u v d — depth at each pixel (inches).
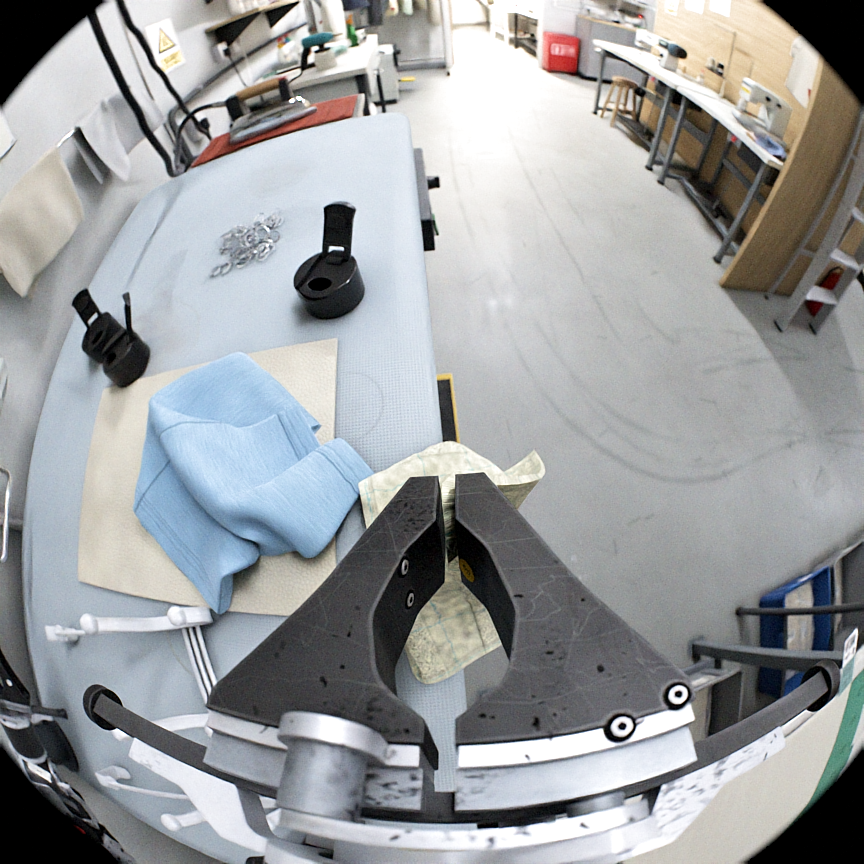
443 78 107.63
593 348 54.02
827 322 53.72
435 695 9.58
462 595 9.14
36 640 9.66
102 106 13.02
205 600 10.36
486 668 39.04
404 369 13.76
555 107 91.17
